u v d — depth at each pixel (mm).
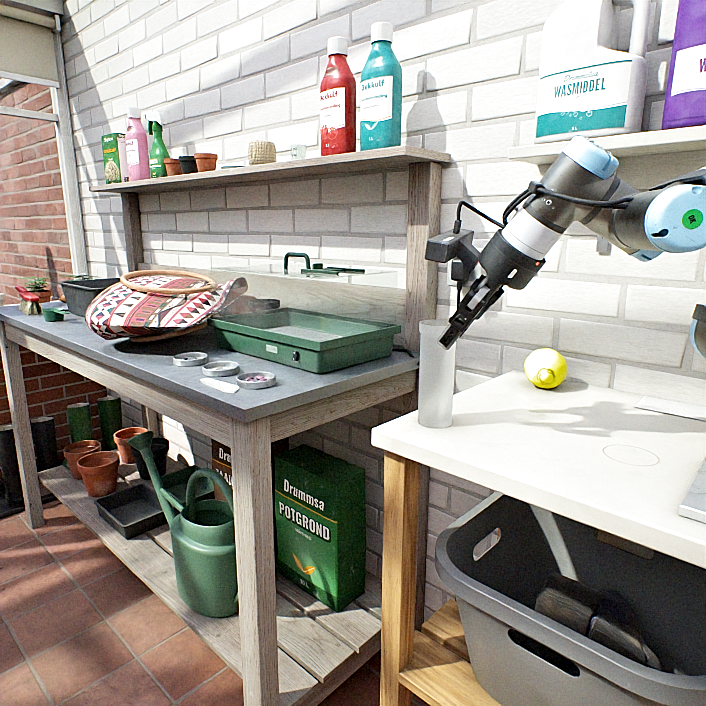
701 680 584
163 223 2023
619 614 876
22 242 3263
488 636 765
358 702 1291
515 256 649
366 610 1335
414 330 1213
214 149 1716
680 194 480
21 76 2259
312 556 1329
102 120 2233
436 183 1135
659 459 675
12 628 1531
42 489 2050
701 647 838
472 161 1098
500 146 1050
